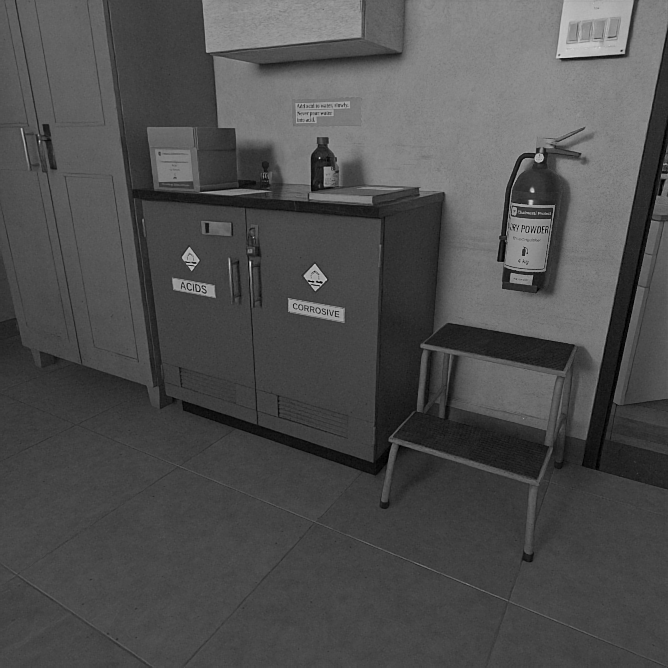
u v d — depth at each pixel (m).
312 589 1.295
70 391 2.305
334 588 1.298
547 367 1.440
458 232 1.763
